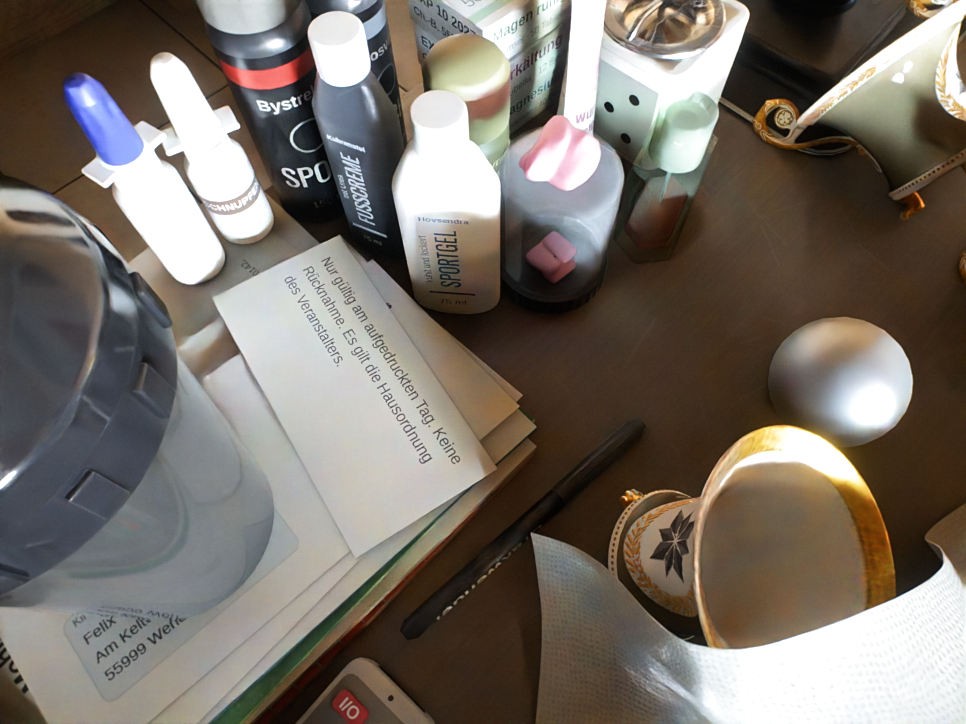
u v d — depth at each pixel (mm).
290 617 280
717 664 204
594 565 259
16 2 1028
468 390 322
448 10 356
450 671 293
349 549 290
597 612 271
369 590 290
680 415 344
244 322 337
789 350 312
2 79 1072
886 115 363
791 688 200
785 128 413
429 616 294
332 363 327
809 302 373
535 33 376
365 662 277
